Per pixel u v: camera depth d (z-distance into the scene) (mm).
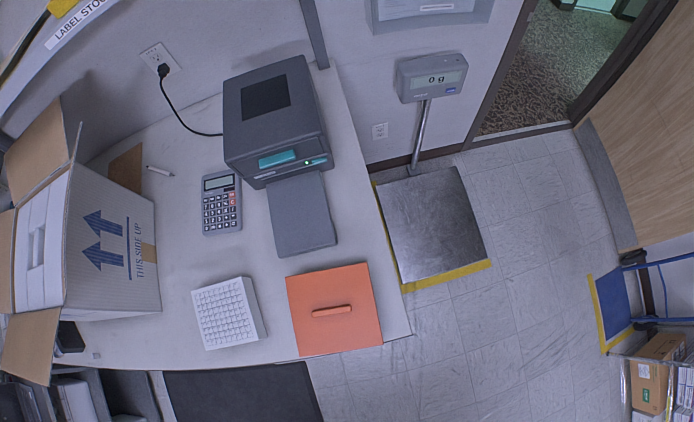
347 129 682
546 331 1290
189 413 1294
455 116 1242
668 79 679
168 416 1294
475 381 1264
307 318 504
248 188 662
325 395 1312
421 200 1469
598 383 1139
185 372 1374
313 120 505
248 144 504
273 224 601
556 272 1372
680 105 659
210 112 741
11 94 174
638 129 993
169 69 593
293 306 512
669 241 995
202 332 526
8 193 630
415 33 732
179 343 572
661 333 980
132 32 450
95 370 929
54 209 377
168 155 717
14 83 165
